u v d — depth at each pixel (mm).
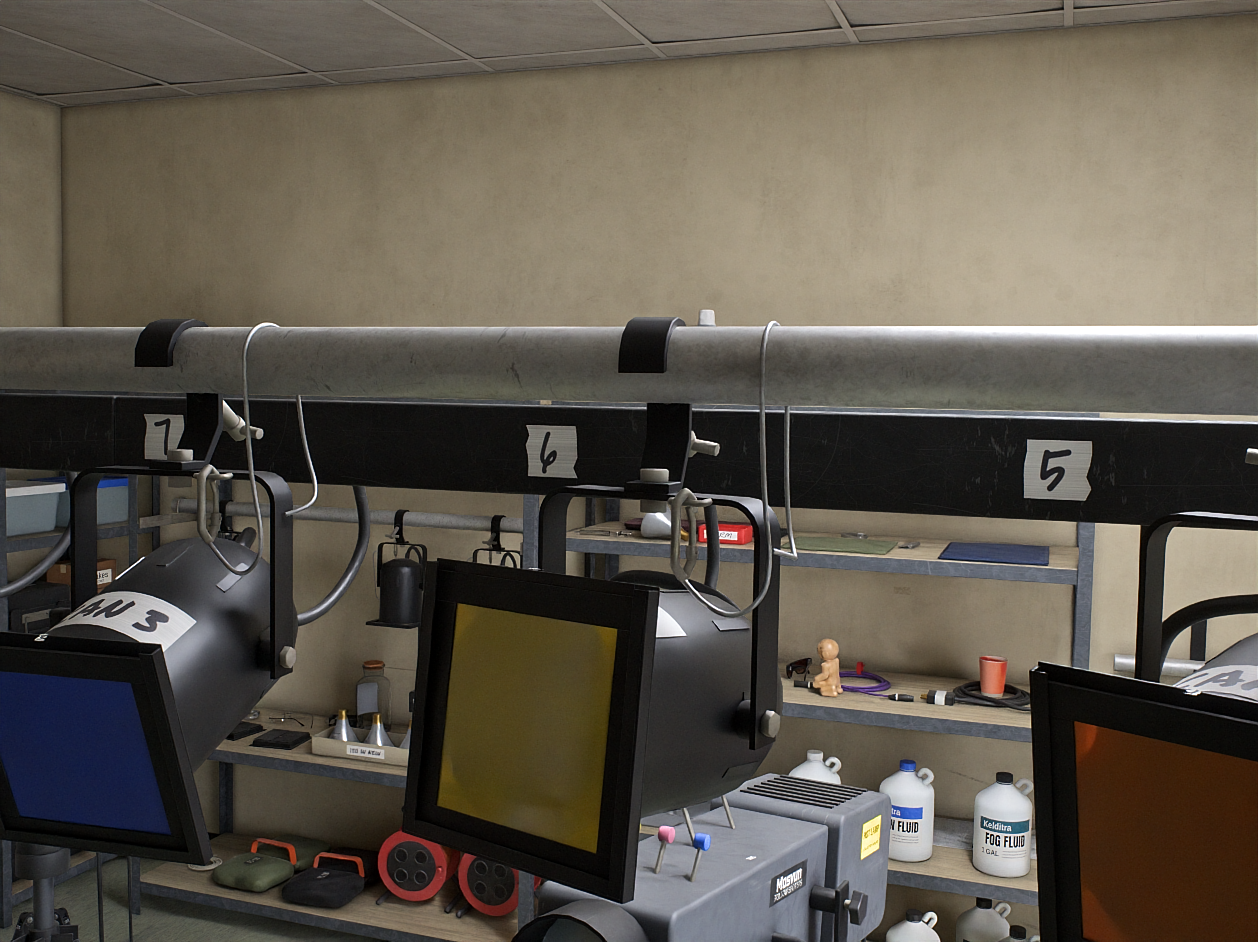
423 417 987
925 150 3667
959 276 3653
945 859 3386
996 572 3173
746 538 3501
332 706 4487
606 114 4005
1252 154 3370
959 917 3557
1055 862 637
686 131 3916
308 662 4513
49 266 4750
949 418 847
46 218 4727
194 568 890
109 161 4702
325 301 4406
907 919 3432
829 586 3836
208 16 3552
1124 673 3554
